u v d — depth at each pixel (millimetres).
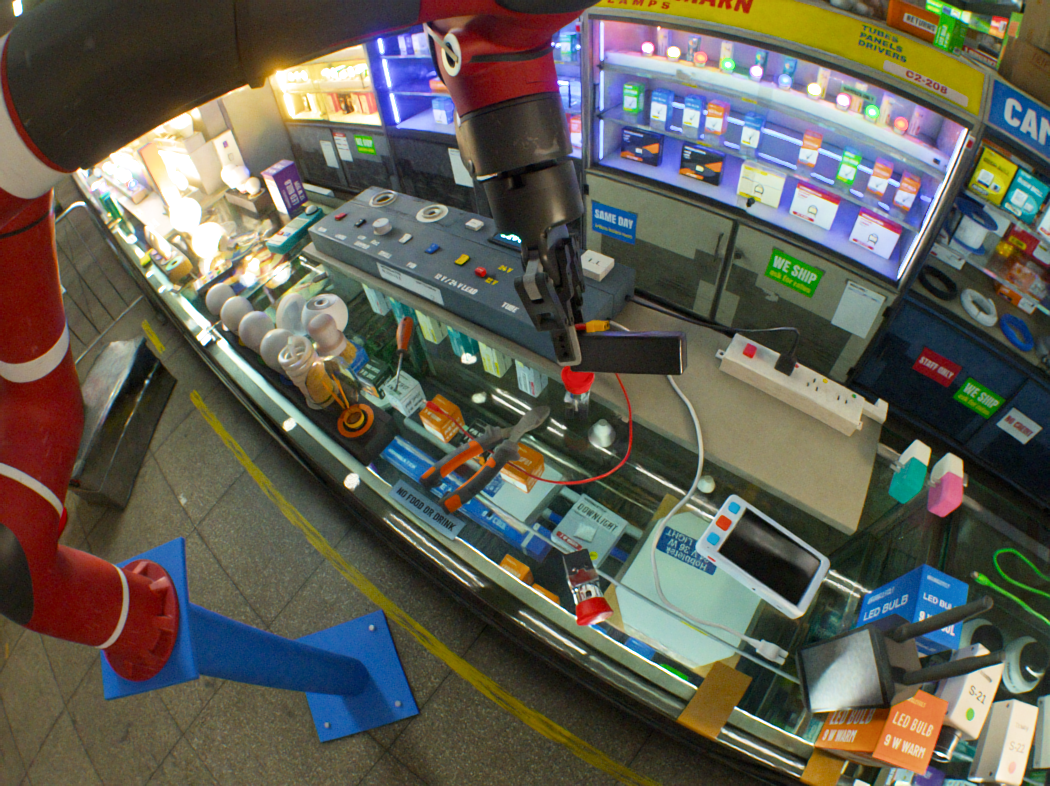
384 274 769
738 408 598
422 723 1153
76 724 951
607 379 636
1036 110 622
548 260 352
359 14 139
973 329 1151
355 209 855
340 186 2889
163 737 1019
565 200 337
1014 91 645
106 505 1563
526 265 356
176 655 480
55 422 331
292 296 705
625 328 660
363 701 1175
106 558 1422
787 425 578
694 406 603
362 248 765
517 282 340
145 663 457
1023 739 255
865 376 1628
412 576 1433
